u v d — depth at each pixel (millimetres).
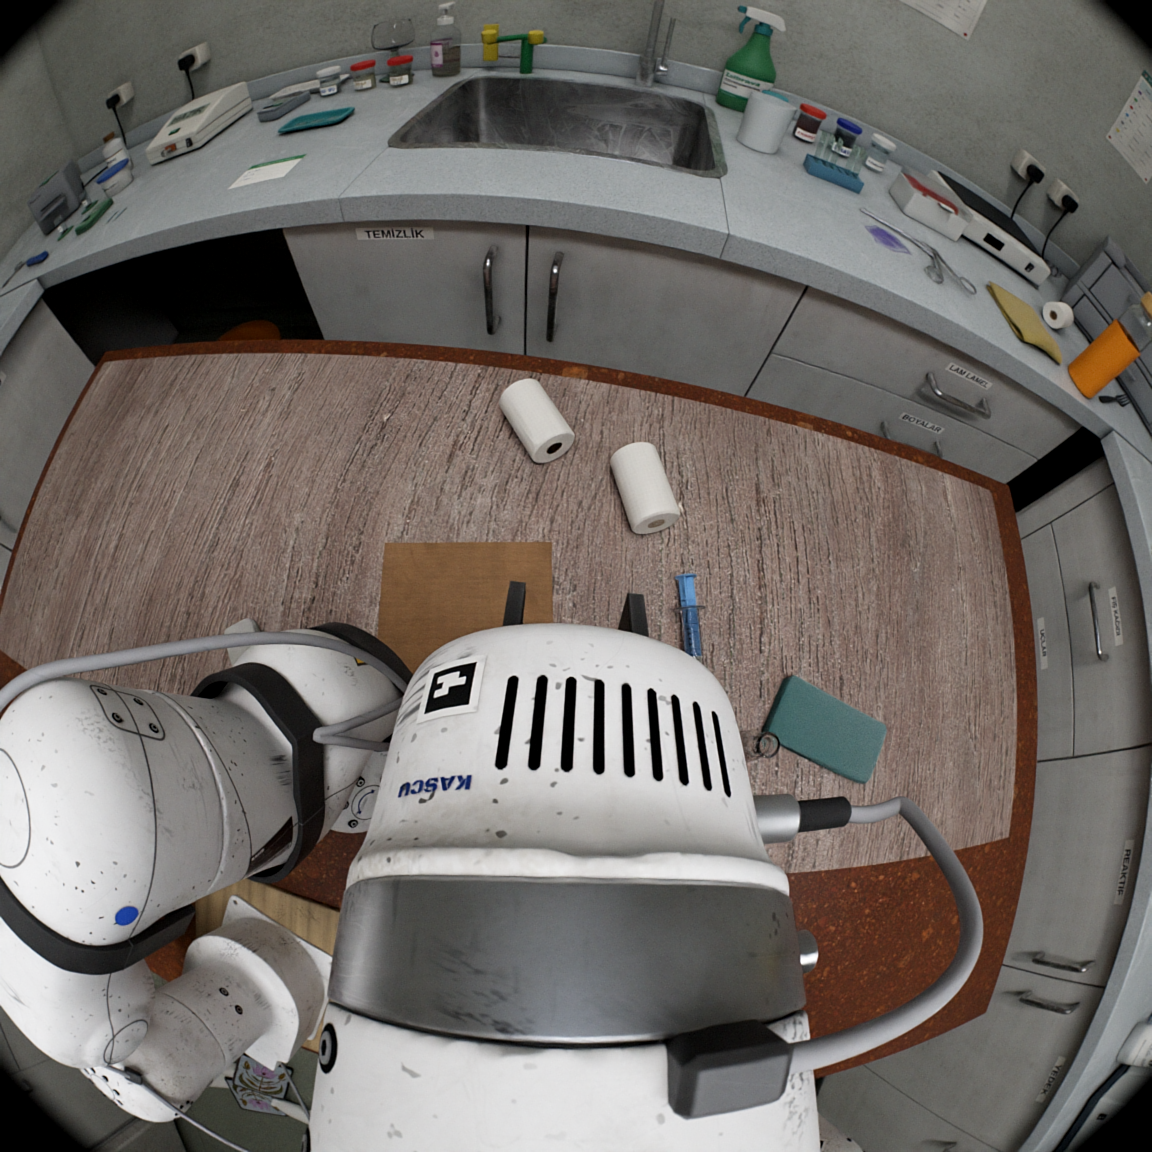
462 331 692
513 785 70
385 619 456
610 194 455
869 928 383
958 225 536
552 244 531
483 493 511
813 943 67
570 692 84
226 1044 161
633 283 575
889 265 482
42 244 446
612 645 95
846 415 731
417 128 529
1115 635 477
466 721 81
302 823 166
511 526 502
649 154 762
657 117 677
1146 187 309
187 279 1200
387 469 511
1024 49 251
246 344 562
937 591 527
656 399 574
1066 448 1030
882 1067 563
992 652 506
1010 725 473
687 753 80
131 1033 55
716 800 75
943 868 69
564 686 85
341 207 446
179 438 503
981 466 749
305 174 456
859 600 511
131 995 65
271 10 407
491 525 500
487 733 78
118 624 415
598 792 70
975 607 526
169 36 341
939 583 531
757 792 433
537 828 64
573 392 566
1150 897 213
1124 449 468
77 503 455
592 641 95
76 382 634
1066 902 393
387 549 480
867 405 696
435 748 78
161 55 385
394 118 527
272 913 335
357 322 679
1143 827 301
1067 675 578
